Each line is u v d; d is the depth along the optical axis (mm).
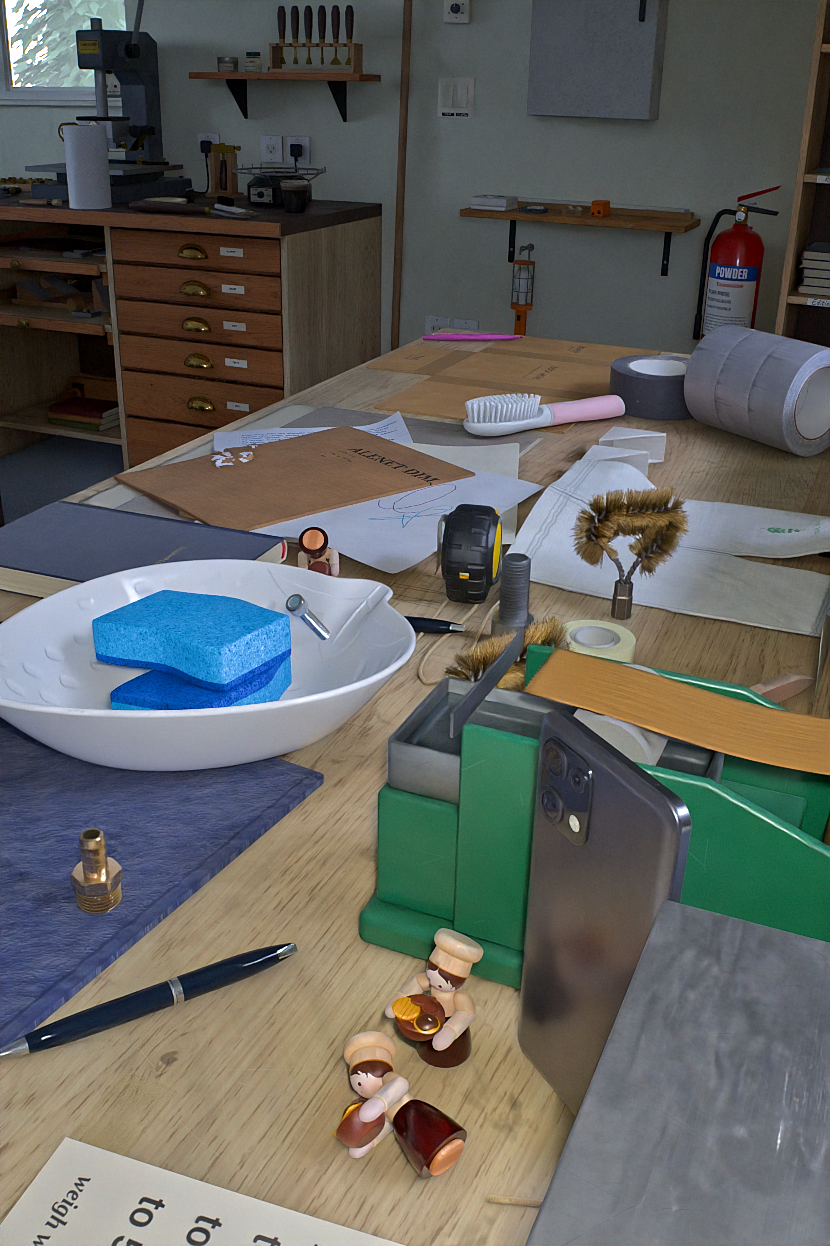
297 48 3590
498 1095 456
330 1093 455
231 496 1062
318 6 3511
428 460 1171
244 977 507
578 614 870
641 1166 215
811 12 3002
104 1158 422
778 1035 246
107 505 1064
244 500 1052
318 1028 487
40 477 3901
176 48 3747
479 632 833
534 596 899
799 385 1203
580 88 3205
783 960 267
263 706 588
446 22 3361
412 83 3493
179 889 561
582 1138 221
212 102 3773
